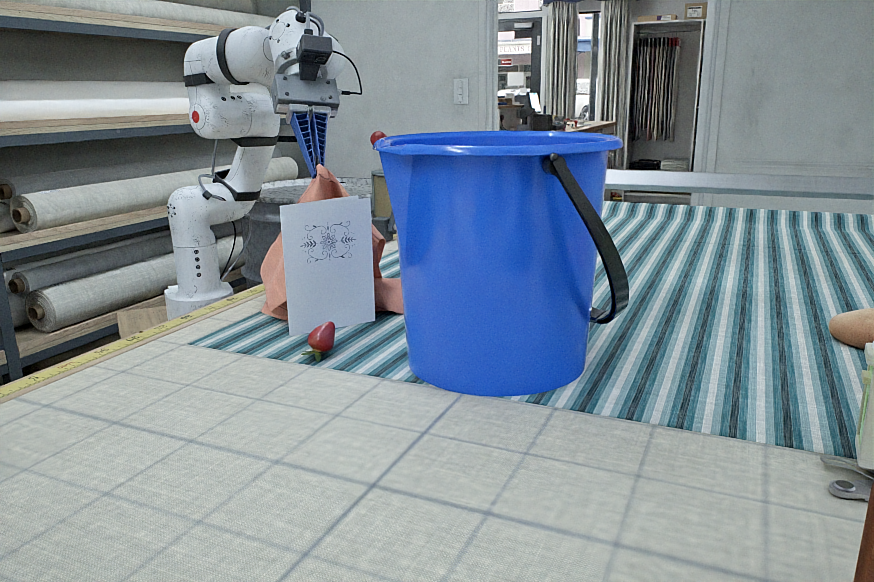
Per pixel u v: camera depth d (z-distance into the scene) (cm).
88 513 54.6
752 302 105.9
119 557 49.4
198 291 132.5
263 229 248.4
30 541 51.3
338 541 50.8
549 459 61.7
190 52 116.1
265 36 108.6
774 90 273.3
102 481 59.1
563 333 74.3
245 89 318.1
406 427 68.0
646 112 767.6
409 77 334.7
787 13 265.1
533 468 60.3
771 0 266.1
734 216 172.7
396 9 328.7
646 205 183.5
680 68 759.7
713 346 88.1
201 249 130.9
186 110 287.0
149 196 252.5
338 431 67.4
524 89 839.3
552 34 789.4
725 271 124.1
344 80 349.4
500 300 70.9
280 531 52.1
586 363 83.1
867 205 270.4
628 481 58.1
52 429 68.5
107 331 238.9
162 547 50.4
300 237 91.2
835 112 266.9
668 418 69.0
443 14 320.0
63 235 219.8
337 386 77.7
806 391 74.7
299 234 91.1
